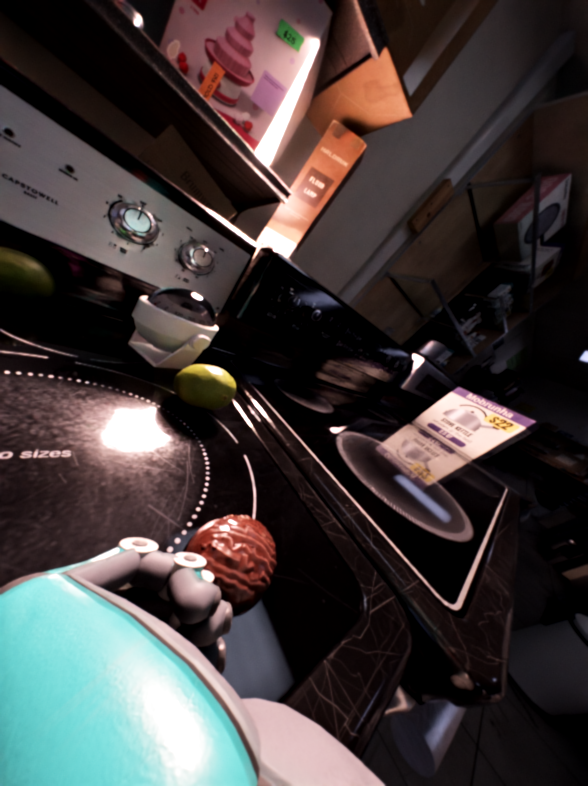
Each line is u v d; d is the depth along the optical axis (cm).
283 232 82.5
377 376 86.3
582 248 155.8
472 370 318.3
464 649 14.6
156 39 60.0
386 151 99.4
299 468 25.4
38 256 32.6
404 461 43.2
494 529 34.2
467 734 75.4
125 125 67.5
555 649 95.1
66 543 10.4
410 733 16.8
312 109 74.4
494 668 14.4
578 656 90.1
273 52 47.8
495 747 75.8
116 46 42.6
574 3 87.2
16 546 9.6
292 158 88.3
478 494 46.2
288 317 50.7
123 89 54.1
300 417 38.5
